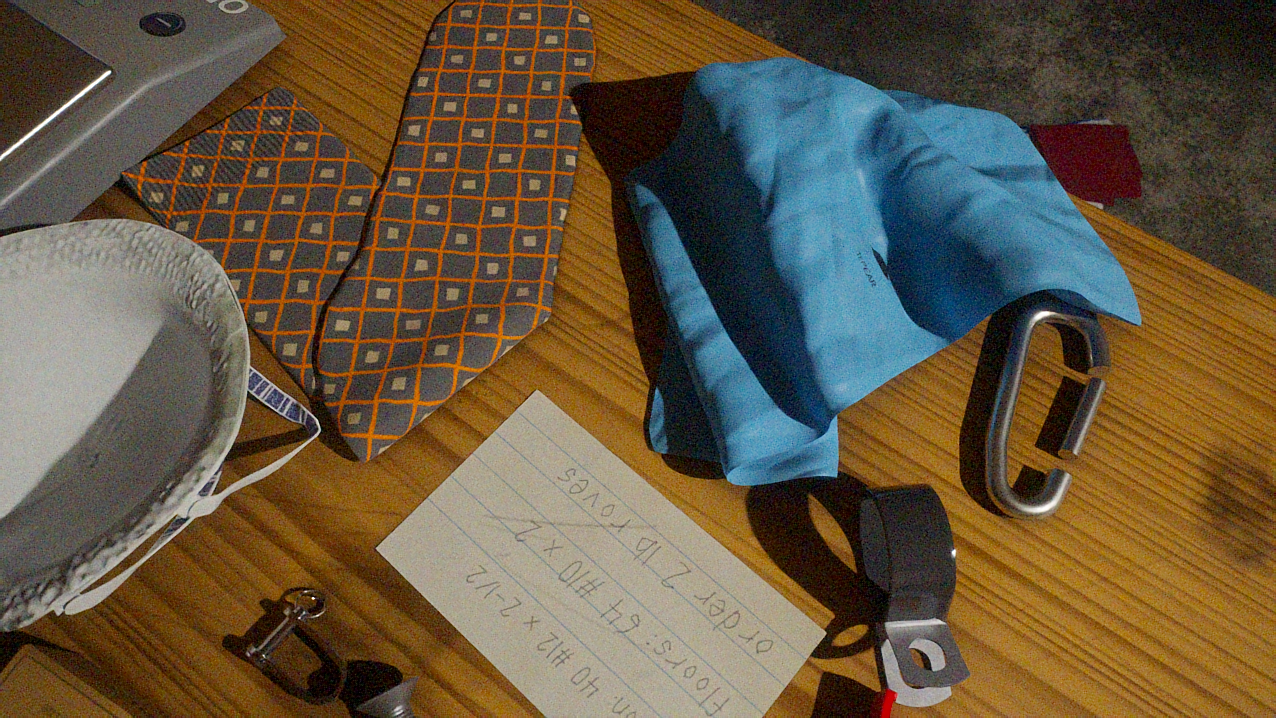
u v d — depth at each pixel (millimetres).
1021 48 1650
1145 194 1508
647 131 356
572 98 361
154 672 268
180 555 284
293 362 310
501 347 308
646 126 358
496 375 310
